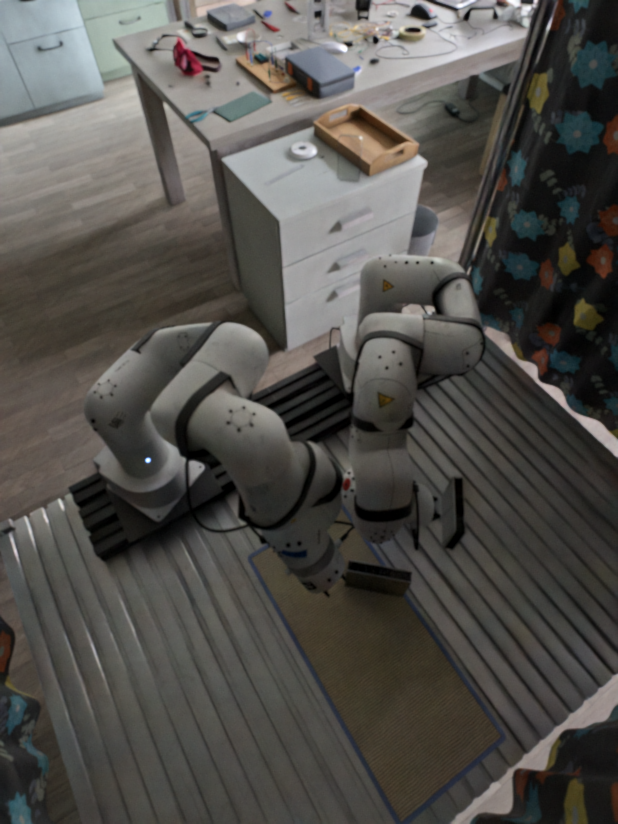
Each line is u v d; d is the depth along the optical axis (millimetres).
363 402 649
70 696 788
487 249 1093
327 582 759
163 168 2566
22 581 883
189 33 2178
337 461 1012
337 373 1067
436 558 903
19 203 2757
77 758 745
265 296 2038
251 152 1779
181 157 2990
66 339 2233
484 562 898
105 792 723
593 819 513
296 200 1631
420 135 3113
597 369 970
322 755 746
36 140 3092
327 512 715
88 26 3184
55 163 2960
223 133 1754
